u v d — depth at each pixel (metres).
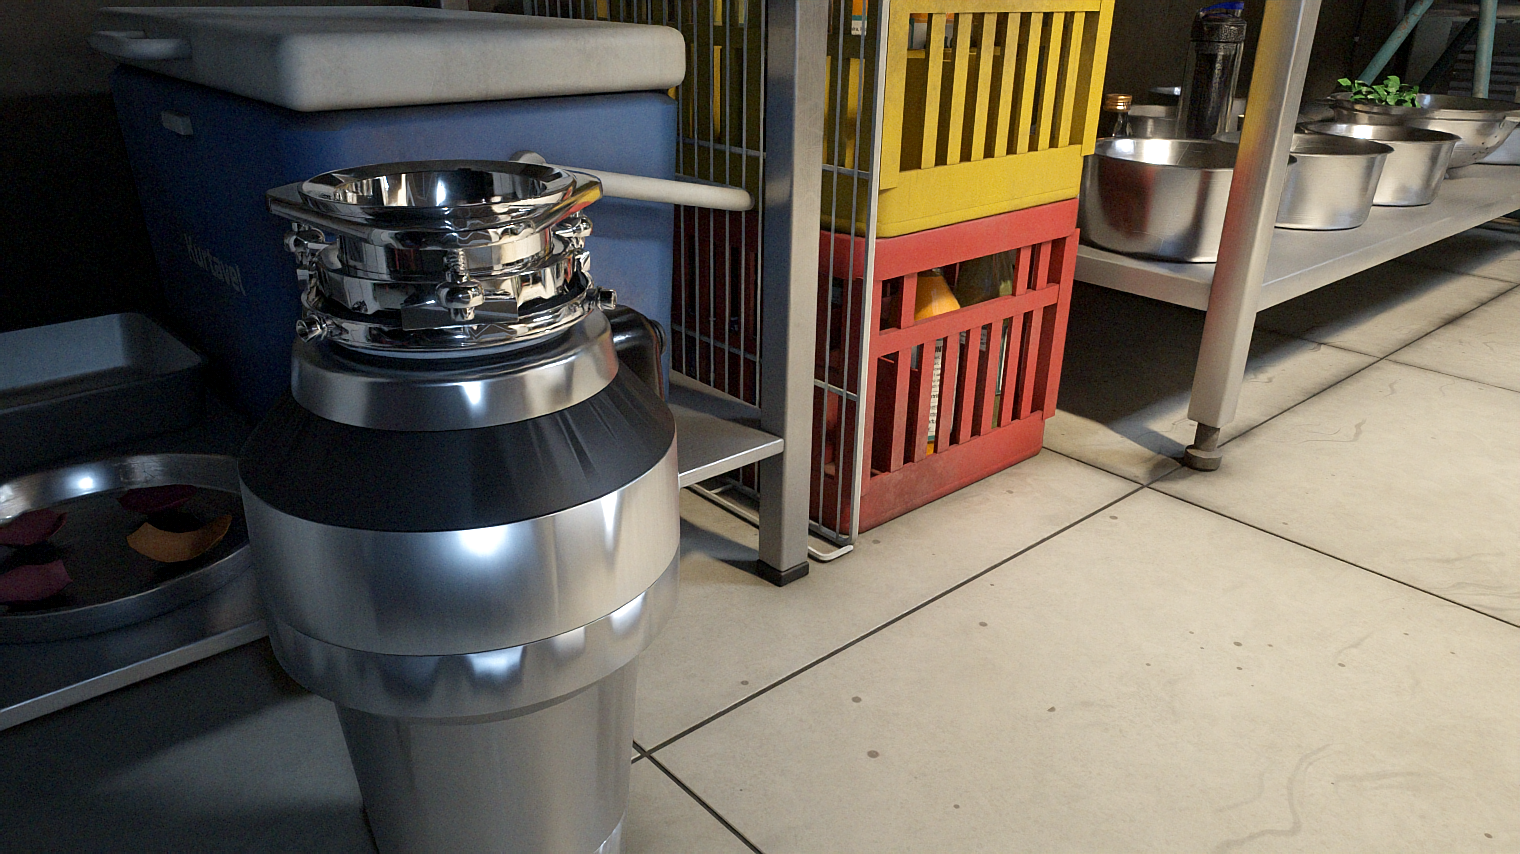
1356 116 1.574
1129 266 1.072
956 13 0.810
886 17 0.738
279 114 0.581
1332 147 1.342
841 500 0.922
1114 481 1.046
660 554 0.460
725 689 0.730
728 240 0.926
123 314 0.897
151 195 0.825
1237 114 1.731
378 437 0.398
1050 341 1.050
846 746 0.678
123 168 0.942
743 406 0.862
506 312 0.399
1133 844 0.606
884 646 0.780
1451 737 0.698
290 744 0.670
